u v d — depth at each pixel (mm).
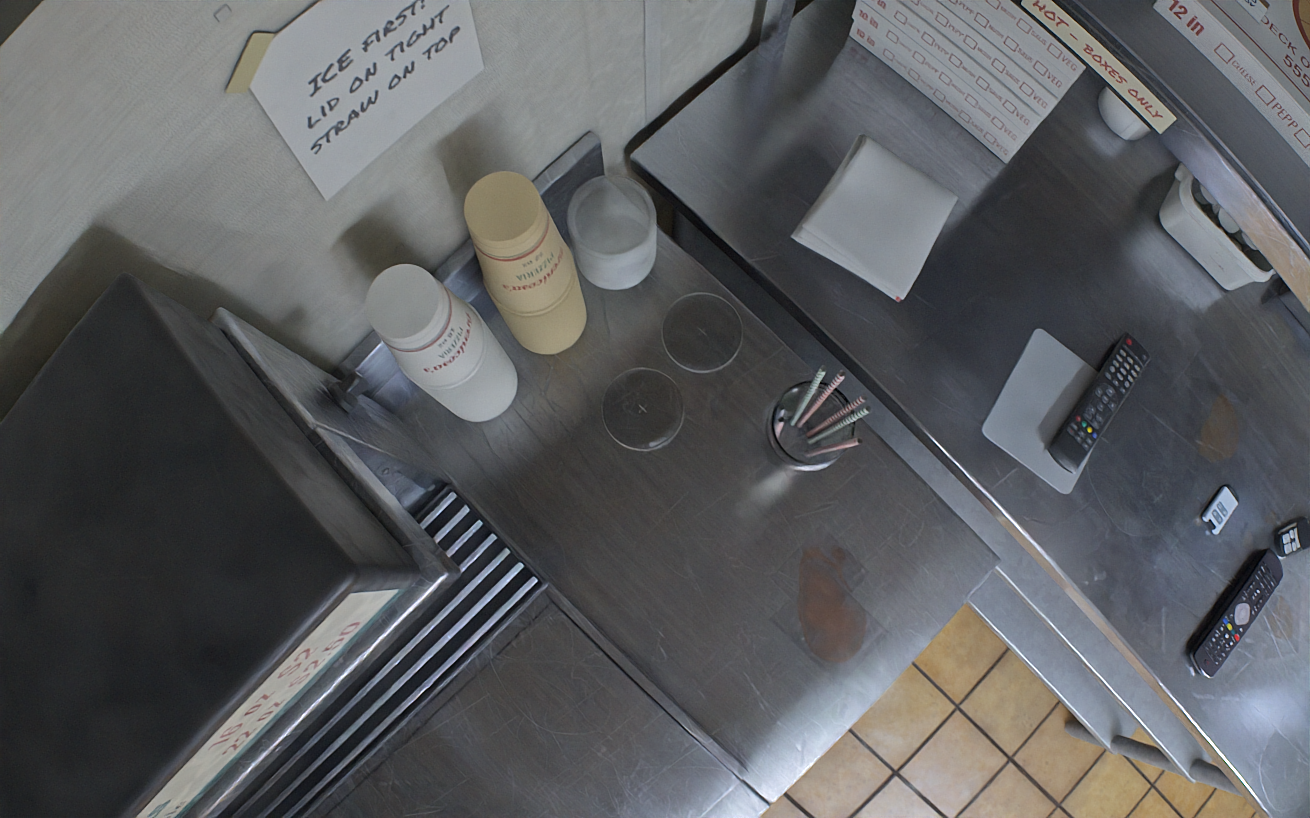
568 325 937
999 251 1027
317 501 436
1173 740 1223
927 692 1787
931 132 1057
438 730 919
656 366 1003
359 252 768
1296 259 561
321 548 400
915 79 1054
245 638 392
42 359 495
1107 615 942
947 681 1791
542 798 904
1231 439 979
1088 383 992
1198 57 578
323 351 856
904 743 1767
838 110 1062
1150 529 960
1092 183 1045
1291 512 959
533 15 682
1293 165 561
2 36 295
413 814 900
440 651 918
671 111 1097
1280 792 883
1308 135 537
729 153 1051
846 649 943
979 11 856
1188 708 916
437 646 890
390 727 901
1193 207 940
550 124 870
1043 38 810
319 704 516
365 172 676
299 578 398
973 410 991
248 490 406
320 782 860
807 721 928
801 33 1084
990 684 1786
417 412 996
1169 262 1024
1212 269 1001
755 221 1034
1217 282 1019
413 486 834
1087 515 965
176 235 536
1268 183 557
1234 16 538
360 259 779
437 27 592
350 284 799
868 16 1010
